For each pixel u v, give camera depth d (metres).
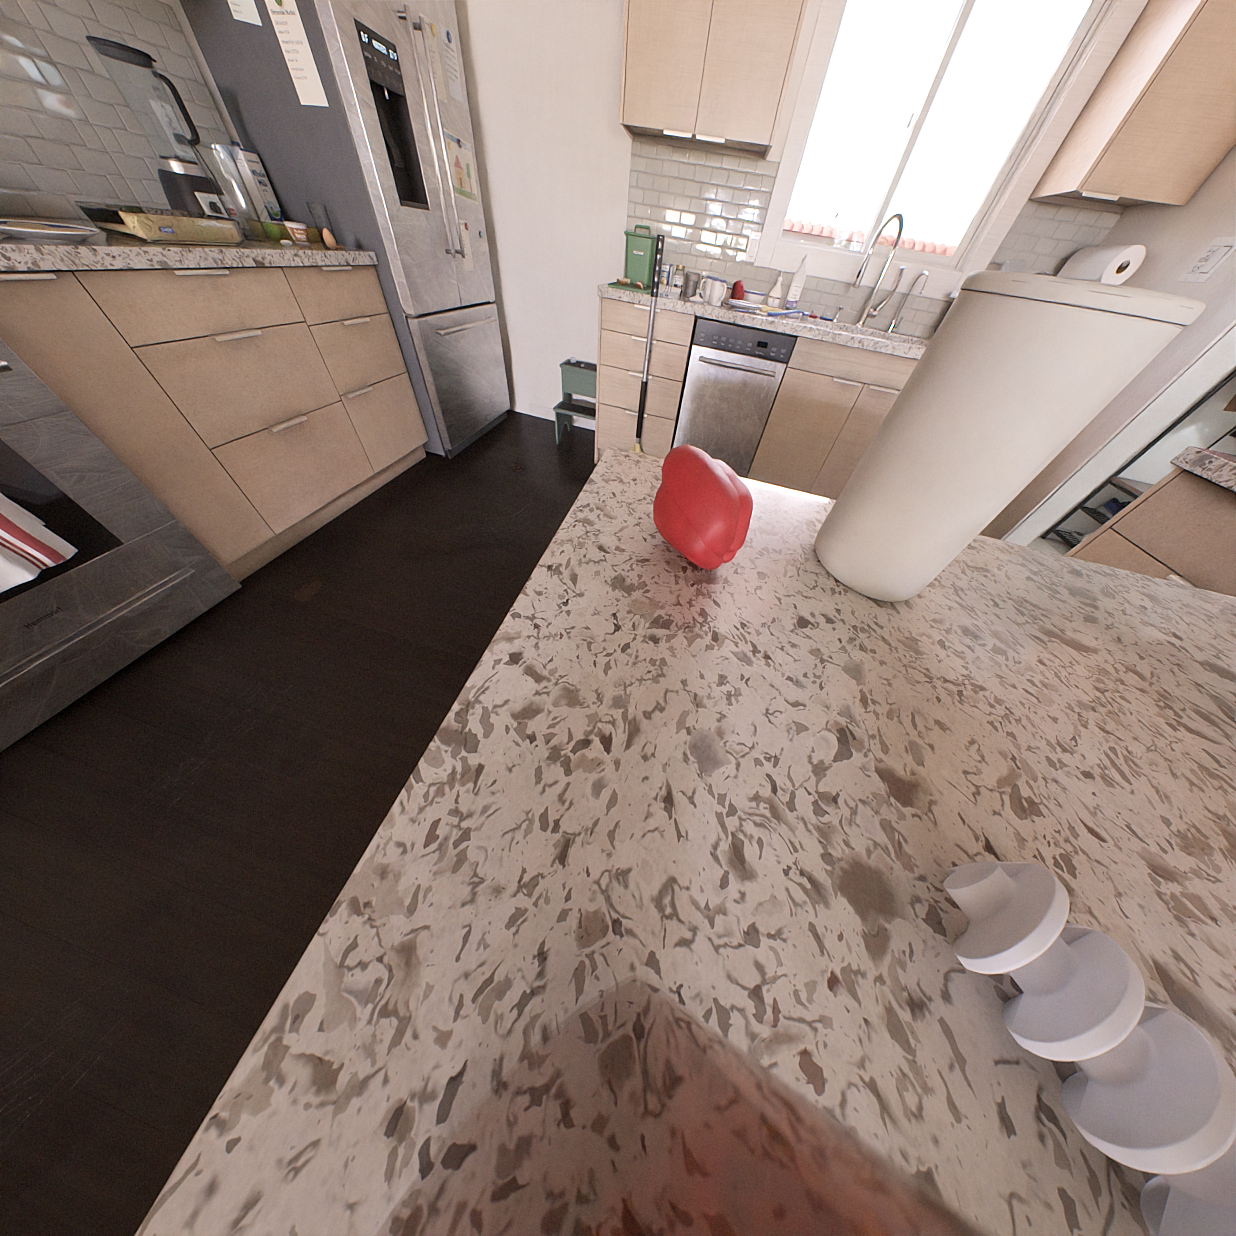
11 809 0.819
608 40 1.610
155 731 0.967
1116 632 0.282
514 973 0.113
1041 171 1.539
